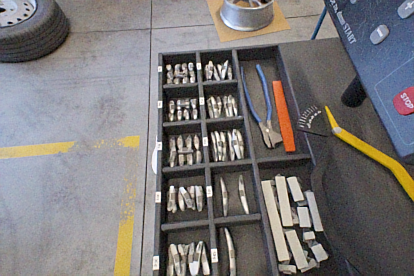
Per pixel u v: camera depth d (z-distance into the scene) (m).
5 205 1.356
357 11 0.404
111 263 1.211
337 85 0.596
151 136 1.536
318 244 0.456
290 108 0.608
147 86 1.724
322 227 0.444
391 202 0.466
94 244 1.252
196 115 0.591
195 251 0.464
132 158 1.467
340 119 0.551
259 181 0.485
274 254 0.426
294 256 0.446
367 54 0.380
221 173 0.541
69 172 1.432
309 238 0.460
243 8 1.808
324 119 0.544
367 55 0.380
